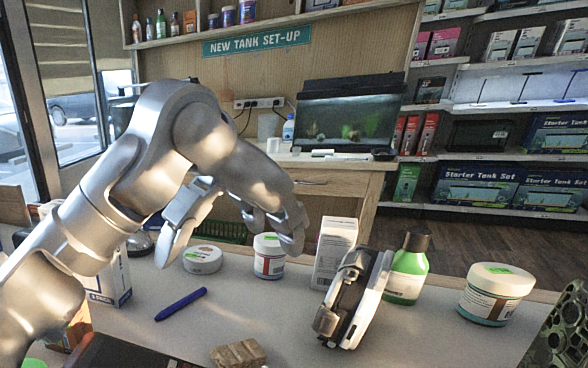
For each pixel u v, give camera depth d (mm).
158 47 2123
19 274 256
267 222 2287
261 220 387
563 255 2098
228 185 277
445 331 464
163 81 241
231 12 1732
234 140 251
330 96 1462
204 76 2063
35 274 262
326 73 1751
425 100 2441
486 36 2349
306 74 1796
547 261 2060
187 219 291
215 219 2481
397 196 2737
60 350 501
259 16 1784
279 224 318
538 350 344
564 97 2183
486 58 2201
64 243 248
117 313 576
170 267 697
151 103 232
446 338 453
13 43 2941
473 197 2502
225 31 1742
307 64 1774
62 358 494
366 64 1654
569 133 2182
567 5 1933
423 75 2600
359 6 1445
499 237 2366
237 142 260
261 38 1824
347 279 398
